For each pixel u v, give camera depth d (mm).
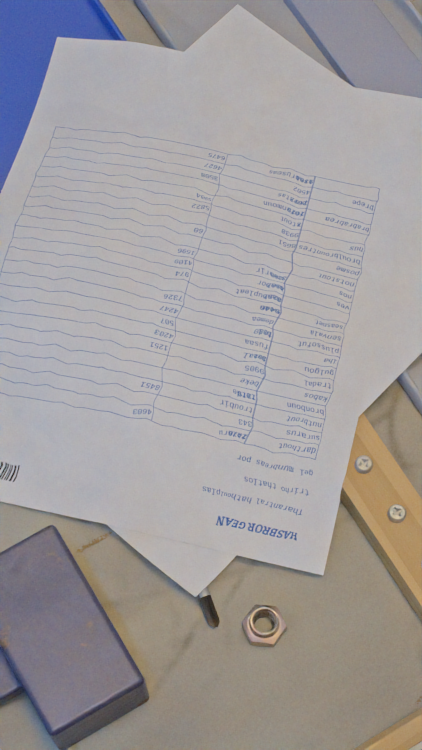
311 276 830
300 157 863
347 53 887
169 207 839
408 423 819
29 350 817
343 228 846
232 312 815
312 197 853
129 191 845
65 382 807
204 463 791
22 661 730
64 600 740
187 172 851
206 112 871
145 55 887
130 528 787
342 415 794
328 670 771
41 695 724
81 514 793
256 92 879
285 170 859
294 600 784
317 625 779
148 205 840
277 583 788
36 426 810
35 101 891
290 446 792
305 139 868
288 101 877
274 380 802
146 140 863
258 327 813
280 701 765
